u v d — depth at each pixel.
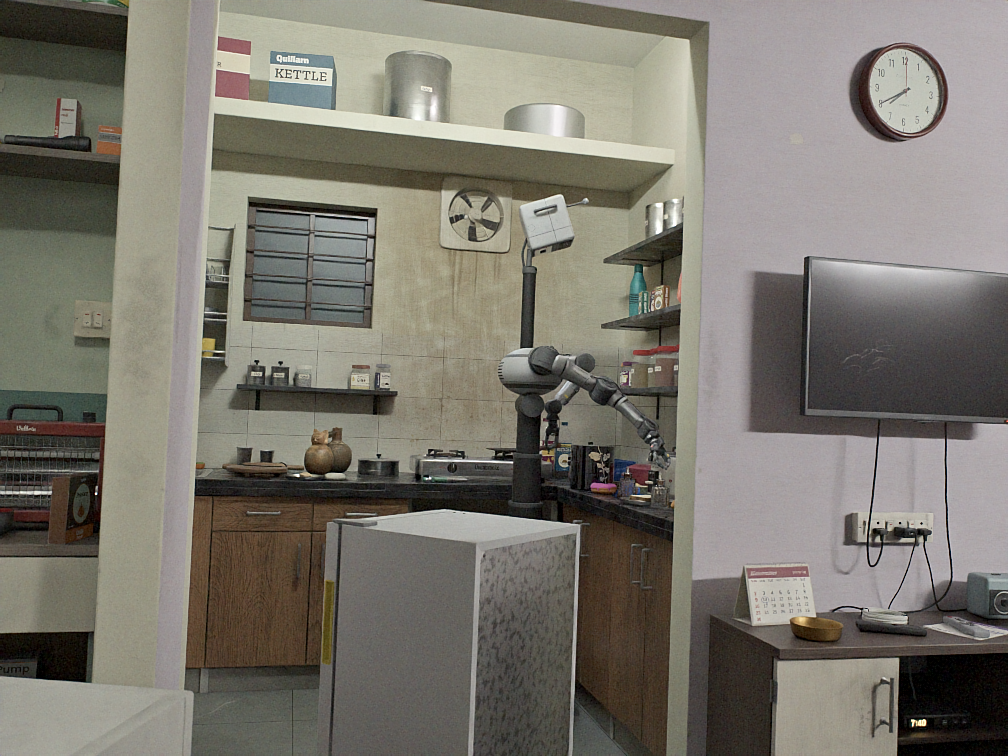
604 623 3.235
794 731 2.087
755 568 2.338
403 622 2.047
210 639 3.481
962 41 2.669
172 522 1.841
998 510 2.655
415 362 4.297
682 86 3.996
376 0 3.956
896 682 2.154
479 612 1.962
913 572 2.581
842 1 2.576
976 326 2.502
